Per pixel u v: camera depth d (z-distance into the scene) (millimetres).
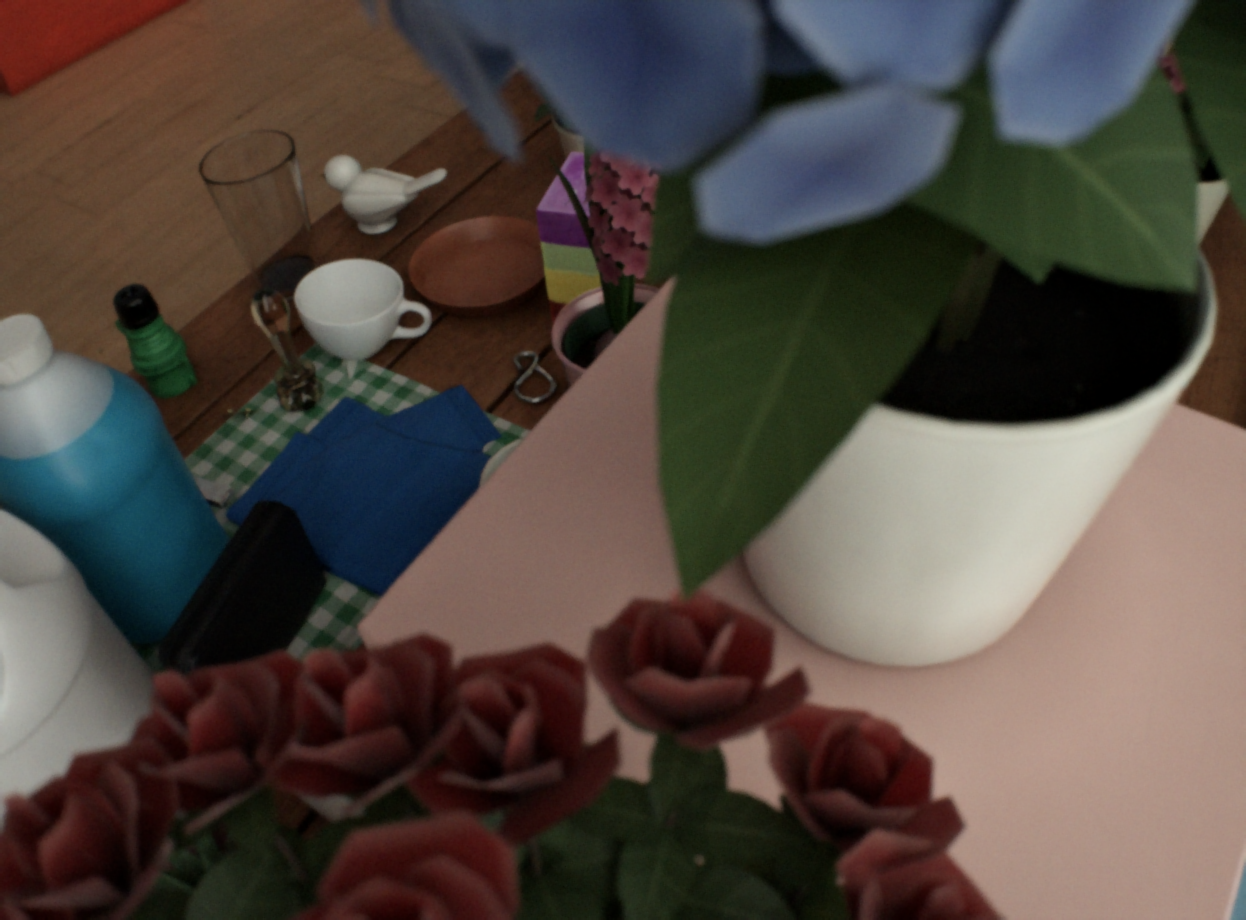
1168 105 160
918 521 239
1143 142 159
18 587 476
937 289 165
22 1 2597
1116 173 158
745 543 168
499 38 115
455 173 1099
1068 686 303
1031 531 243
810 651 319
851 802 197
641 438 384
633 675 206
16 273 2083
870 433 219
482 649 326
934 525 239
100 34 2848
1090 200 155
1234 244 952
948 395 254
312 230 1045
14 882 168
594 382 405
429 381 878
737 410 180
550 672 202
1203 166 811
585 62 112
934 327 271
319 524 764
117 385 609
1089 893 260
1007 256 209
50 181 2340
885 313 171
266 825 190
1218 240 957
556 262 834
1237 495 348
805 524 265
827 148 108
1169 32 110
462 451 813
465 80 133
